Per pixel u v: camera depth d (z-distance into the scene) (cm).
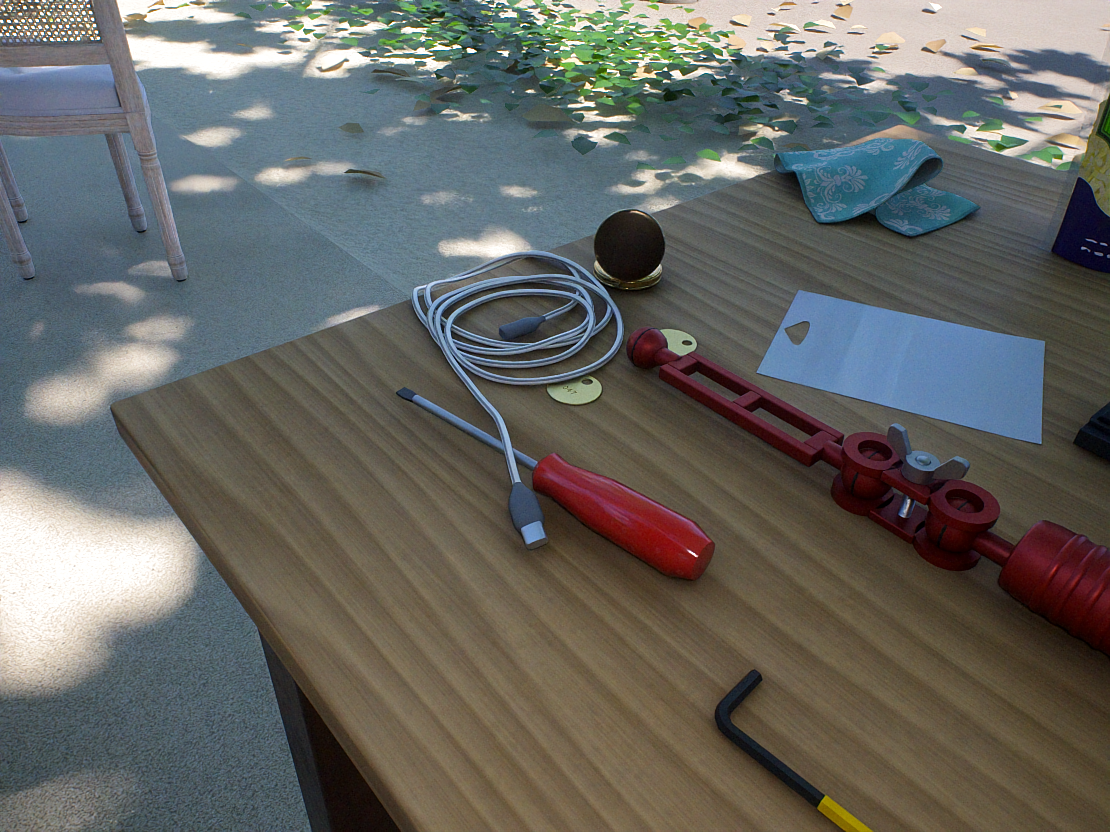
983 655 35.5
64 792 114.4
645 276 58.1
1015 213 71.3
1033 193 74.7
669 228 67.9
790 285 60.7
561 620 36.4
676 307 57.9
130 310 213.2
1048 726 32.9
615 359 52.6
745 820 29.7
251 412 47.6
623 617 36.6
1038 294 60.2
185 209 261.4
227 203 265.7
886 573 39.0
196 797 114.0
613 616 36.6
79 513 155.9
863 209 69.0
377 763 31.1
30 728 121.7
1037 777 31.3
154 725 122.3
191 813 112.3
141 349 199.3
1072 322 57.2
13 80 193.0
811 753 31.8
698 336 55.0
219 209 262.0
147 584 142.9
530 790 30.4
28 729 121.6
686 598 37.5
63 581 143.1
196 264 233.3
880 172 72.6
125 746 119.7
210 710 124.3
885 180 71.6
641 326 55.8
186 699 125.6
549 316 55.3
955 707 33.5
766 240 66.5
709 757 31.5
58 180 276.5
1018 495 43.4
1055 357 53.7
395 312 56.6
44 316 210.0
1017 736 32.5
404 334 54.5
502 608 36.9
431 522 41.0
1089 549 35.1
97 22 189.3
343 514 41.3
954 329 56.3
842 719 32.9
